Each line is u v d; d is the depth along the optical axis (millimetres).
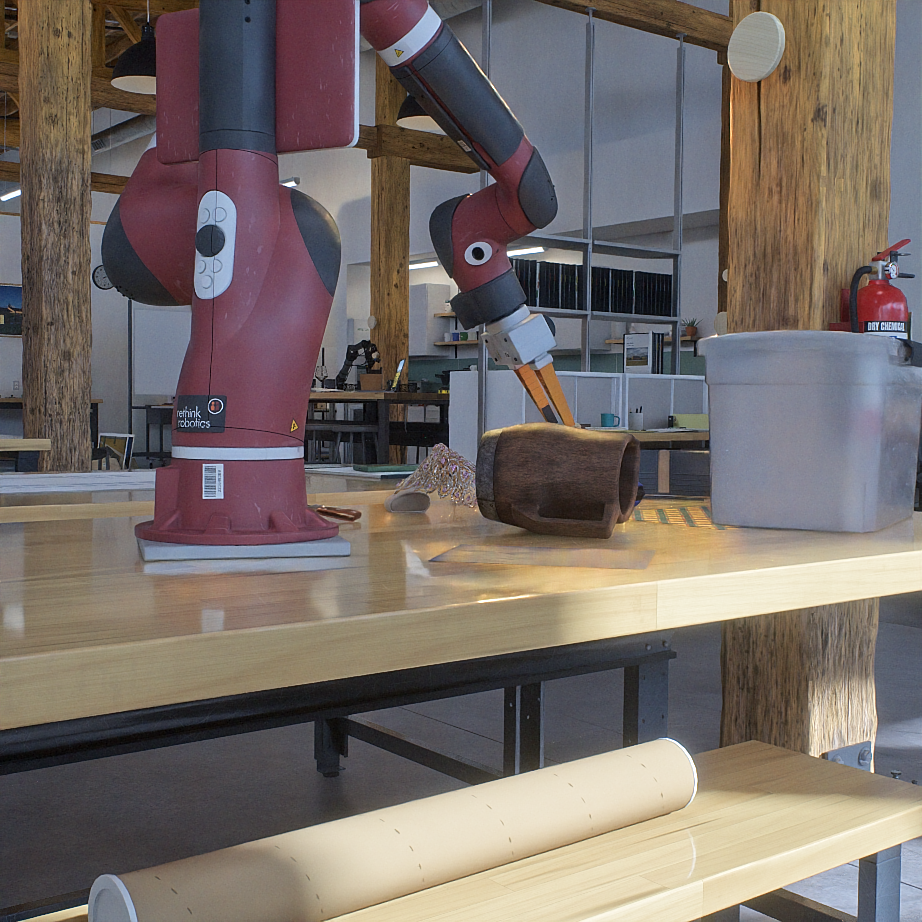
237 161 1244
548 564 1184
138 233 1366
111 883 971
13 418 14392
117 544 1314
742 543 1387
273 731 3408
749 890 1245
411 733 3403
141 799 2818
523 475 1446
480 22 13531
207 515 1231
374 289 12436
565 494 1444
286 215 1297
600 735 3403
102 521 1558
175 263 1352
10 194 15626
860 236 2427
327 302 1295
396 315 12382
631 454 1517
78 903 1882
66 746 1516
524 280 7681
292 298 1260
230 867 1019
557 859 1250
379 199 12329
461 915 1111
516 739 2408
